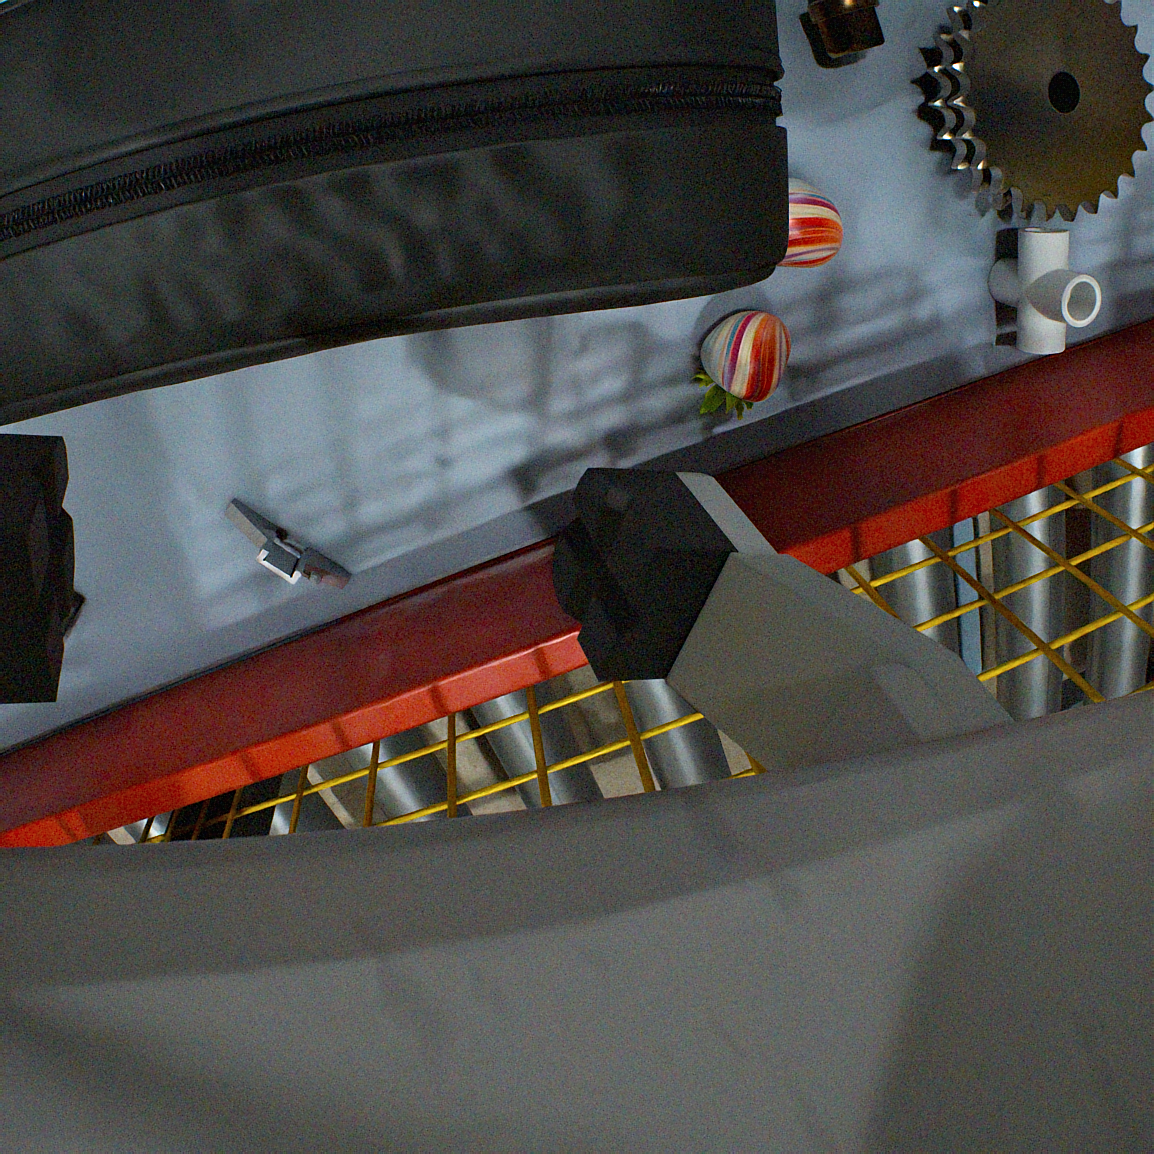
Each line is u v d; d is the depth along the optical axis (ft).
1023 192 1.047
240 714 1.239
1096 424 1.116
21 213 0.480
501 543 1.373
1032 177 1.036
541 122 0.528
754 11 0.532
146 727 1.312
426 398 1.232
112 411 1.149
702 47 0.517
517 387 1.247
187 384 1.154
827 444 1.358
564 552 0.290
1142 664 2.729
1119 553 2.487
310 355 1.169
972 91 0.965
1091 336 1.358
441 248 0.561
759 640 0.248
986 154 1.013
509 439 1.286
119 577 1.285
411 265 0.565
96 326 0.539
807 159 1.134
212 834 1.433
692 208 0.576
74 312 0.529
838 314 1.265
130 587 1.297
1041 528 2.323
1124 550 2.471
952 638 2.490
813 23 0.981
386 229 0.545
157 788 1.156
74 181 0.483
